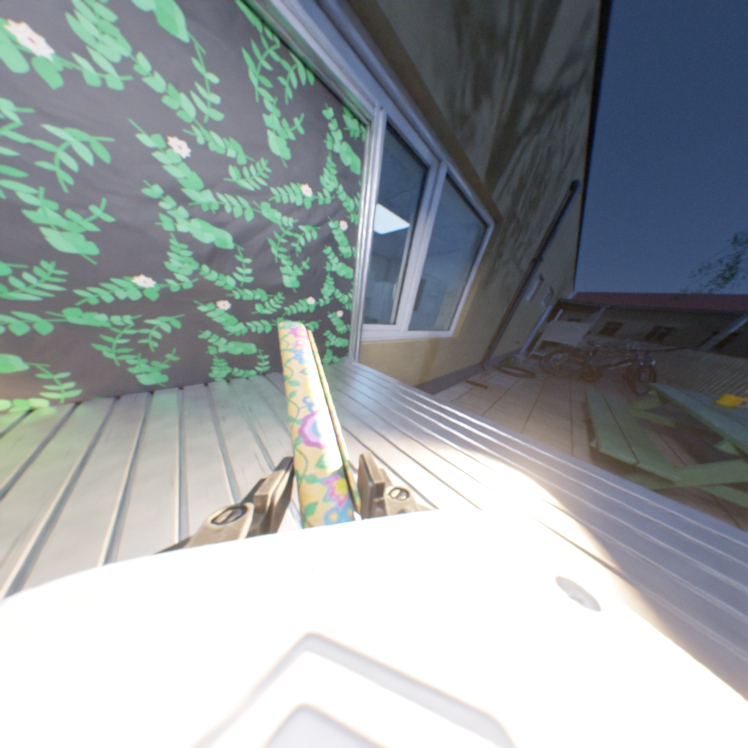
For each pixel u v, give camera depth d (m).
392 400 0.563
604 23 1.010
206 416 0.388
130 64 0.270
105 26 0.250
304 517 0.076
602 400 1.731
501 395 2.437
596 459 1.412
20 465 0.251
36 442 0.285
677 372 3.524
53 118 0.254
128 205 0.321
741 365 2.469
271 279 0.513
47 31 0.231
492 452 0.383
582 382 3.537
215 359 0.514
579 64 1.064
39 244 0.287
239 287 0.475
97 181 0.294
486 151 0.915
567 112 1.217
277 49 0.347
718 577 0.223
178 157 0.331
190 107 0.317
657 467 0.901
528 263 2.182
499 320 2.535
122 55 0.264
